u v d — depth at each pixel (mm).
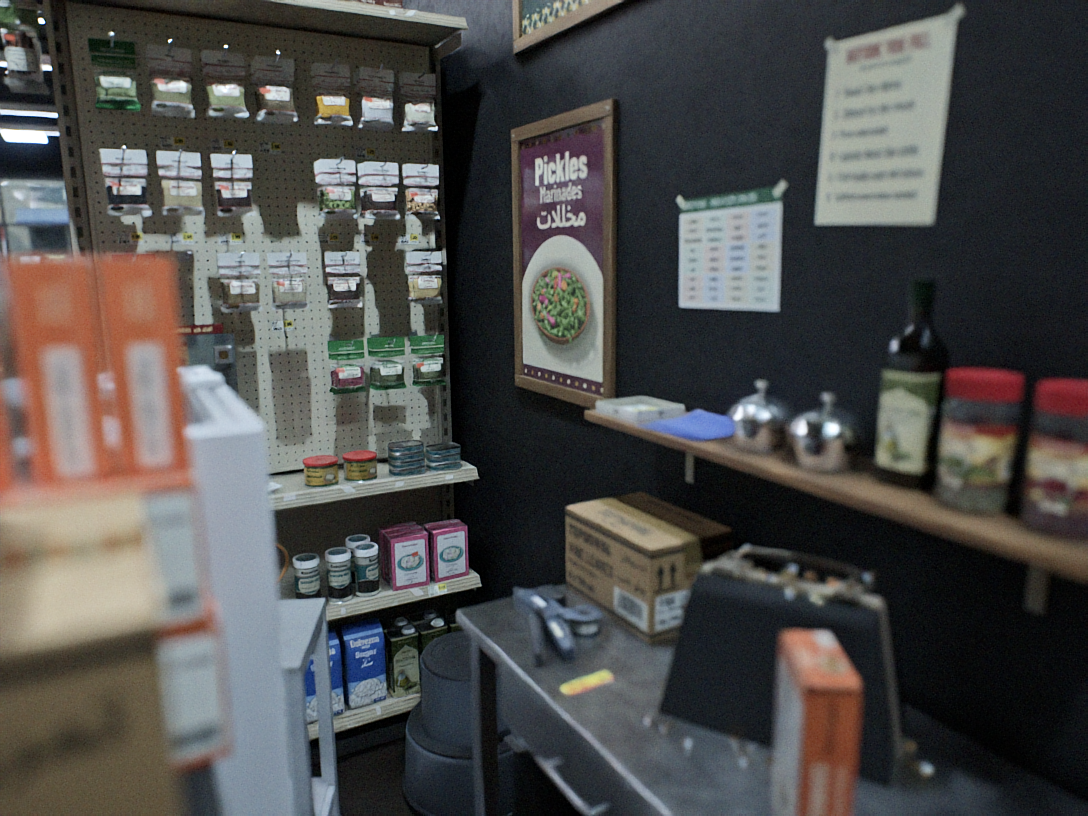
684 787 1054
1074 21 957
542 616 1481
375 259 2468
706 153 1544
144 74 2089
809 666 882
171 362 676
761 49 1394
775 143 1388
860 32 1217
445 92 2601
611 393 1898
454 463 2476
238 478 926
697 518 1572
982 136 1068
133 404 667
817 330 1348
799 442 1210
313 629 1780
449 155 2624
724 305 1541
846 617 1072
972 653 1158
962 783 1057
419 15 2181
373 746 2499
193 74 2144
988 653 1136
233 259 2132
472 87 2421
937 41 1109
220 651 703
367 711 2433
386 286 2499
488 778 1624
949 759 1107
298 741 1655
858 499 1086
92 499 614
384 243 2473
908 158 1166
